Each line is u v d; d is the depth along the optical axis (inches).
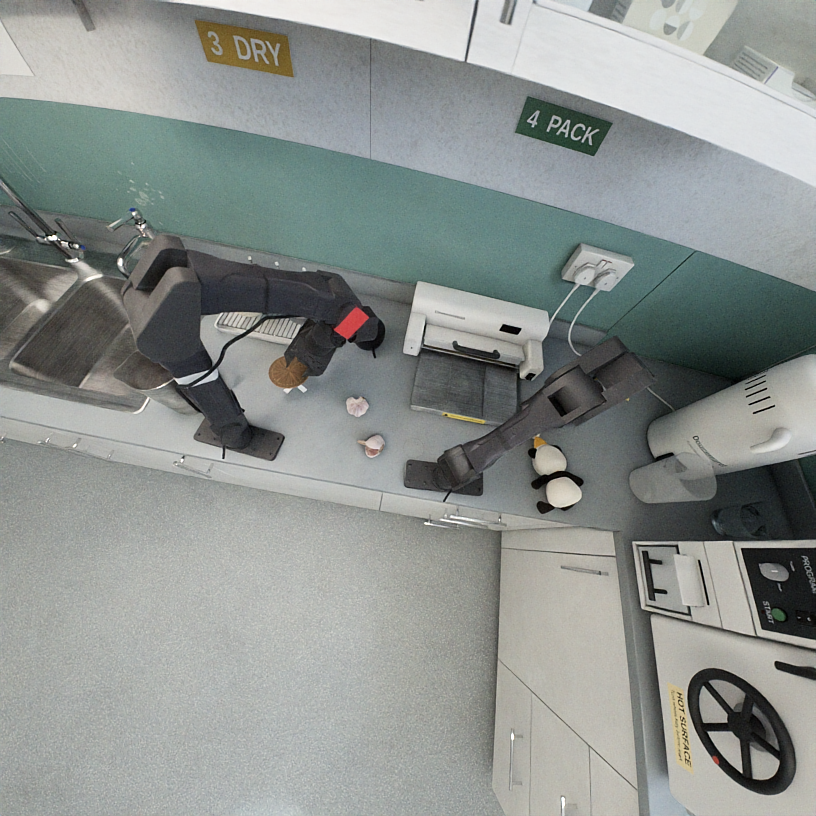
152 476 54.36
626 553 26.69
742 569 17.65
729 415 24.36
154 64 18.63
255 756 40.21
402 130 20.87
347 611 50.14
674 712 19.49
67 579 45.35
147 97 20.47
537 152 20.85
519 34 8.91
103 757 37.13
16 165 25.82
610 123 18.54
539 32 8.80
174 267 11.22
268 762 40.15
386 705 45.30
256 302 14.57
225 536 52.11
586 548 32.67
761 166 18.89
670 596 22.05
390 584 52.98
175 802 36.52
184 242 32.08
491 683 48.65
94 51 17.99
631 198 22.47
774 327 30.66
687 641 19.93
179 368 14.93
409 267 31.76
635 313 32.49
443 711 46.03
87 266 31.26
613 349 15.79
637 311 32.20
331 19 9.15
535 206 24.17
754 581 16.84
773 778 12.44
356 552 54.42
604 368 17.15
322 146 22.49
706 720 17.47
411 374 31.63
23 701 37.89
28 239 31.63
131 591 46.28
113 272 31.42
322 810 38.74
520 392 32.85
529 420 18.35
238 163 24.24
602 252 26.23
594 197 22.90
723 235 23.56
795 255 23.69
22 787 33.77
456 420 30.03
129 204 28.91
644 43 8.57
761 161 10.60
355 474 26.07
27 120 22.07
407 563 54.94
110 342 34.49
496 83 17.81
